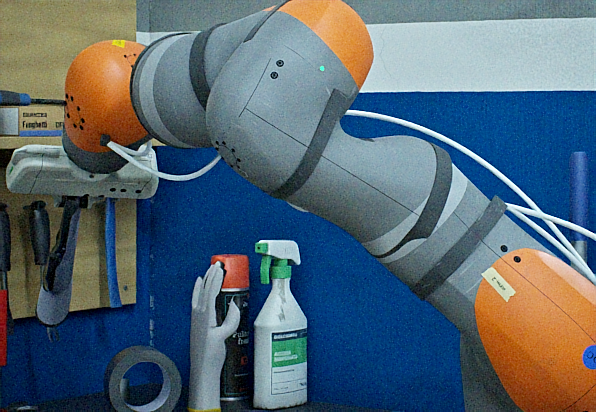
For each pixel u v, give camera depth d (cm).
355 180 187.5
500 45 273.5
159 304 314.4
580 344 188.8
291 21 188.6
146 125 207.4
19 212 287.9
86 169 230.6
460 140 277.8
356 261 289.5
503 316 189.5
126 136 220.8
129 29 309.0
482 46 275.4
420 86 282.1
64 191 238.5
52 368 296.5
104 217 304.1
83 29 299.7
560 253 267.6
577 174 247.7
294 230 296.9
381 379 286.7
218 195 306.5
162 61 203.1
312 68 185.8
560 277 191.4
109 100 215.8
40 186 236.5
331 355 292.5
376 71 287.0
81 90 217.6
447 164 193.1
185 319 310.9
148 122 206.4
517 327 189.2
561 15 267.3
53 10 294.0
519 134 271.6
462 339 202.3
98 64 216.5
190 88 199.9
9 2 286.0
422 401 282.1
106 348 307.0
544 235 199.5
